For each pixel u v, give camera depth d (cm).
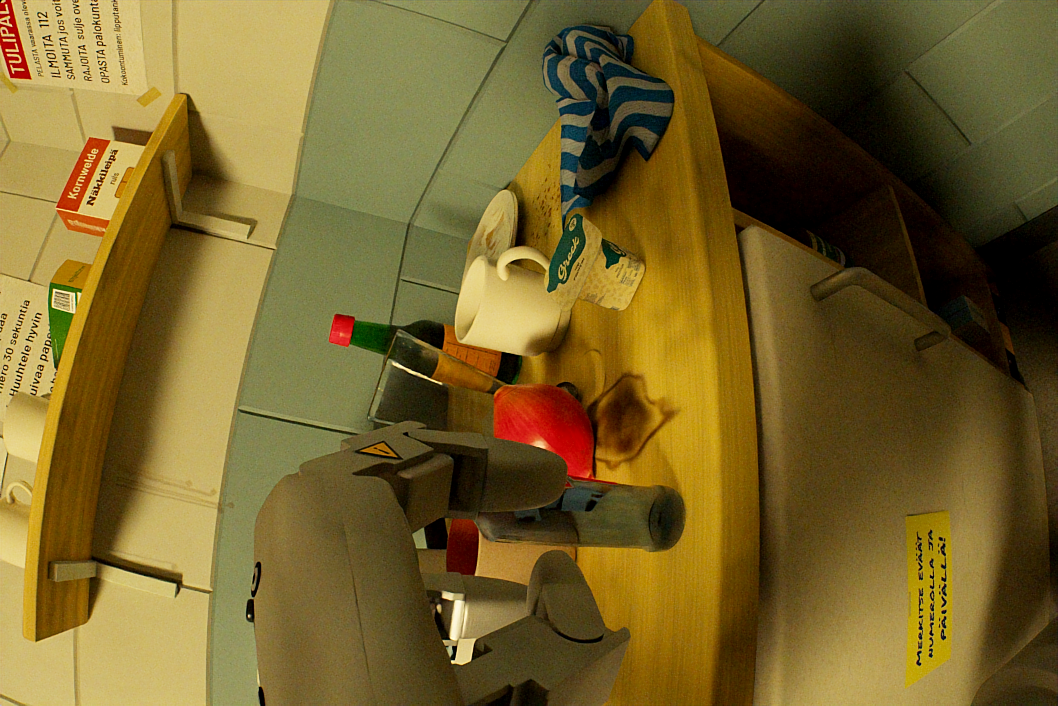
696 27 50.5
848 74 52.2
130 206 51.3
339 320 52.6
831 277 37.3
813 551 31.0
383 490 13.2
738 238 39.5
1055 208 61.6
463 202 83.2
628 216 44.4
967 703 36.2
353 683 8.2
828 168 65.1
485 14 51.2
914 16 41.7
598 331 45.2
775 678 27.3
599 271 38.8
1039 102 45.2
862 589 32.2
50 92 52.0
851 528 33.3
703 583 28.0
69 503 44.9
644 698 29.3
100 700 45.5
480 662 11.7
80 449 48.0
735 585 27.5
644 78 41.8
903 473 38.5
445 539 54.7
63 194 53.4
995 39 39.8
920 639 34.2
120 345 58.6
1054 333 68.7
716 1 46.9
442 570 49.4
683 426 32.9
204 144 68.5
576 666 12.0
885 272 64.1
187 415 64.8
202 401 66.4
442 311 86.7
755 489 30.2
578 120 52.4
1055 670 5.5
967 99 49.7
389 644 9.1
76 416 46.1
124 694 47.7
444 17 51.5
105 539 54.1
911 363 44.4
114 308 53.9
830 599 30.5
